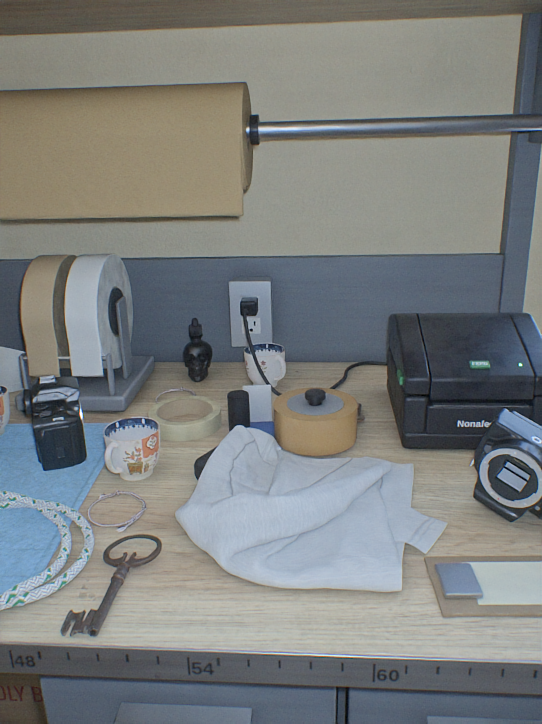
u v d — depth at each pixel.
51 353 0.950
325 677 0.524
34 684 1.058
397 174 1.122
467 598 0.569
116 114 0.854
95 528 0.692
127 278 1.075
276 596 0.584
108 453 0.743
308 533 0.665
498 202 1.125
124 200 0.880
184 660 0.529
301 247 1.178
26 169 0.878
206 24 0.969
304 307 1.139
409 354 0.832
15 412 0.988
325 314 1.141
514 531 0.667
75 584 0.607
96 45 1.087
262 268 1.121
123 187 0.875
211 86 0.865
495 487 0.673
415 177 1.121
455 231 1.148
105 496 0.747
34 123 0.863
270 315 1.103
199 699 0.614
